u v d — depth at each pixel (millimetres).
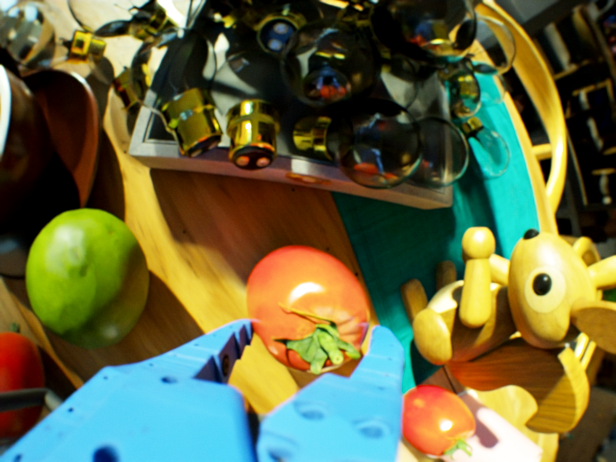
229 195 151
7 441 53
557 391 71
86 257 73
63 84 97
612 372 2713
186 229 145
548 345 72
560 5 517
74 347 118
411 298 173
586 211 1035
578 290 62
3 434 51
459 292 143
